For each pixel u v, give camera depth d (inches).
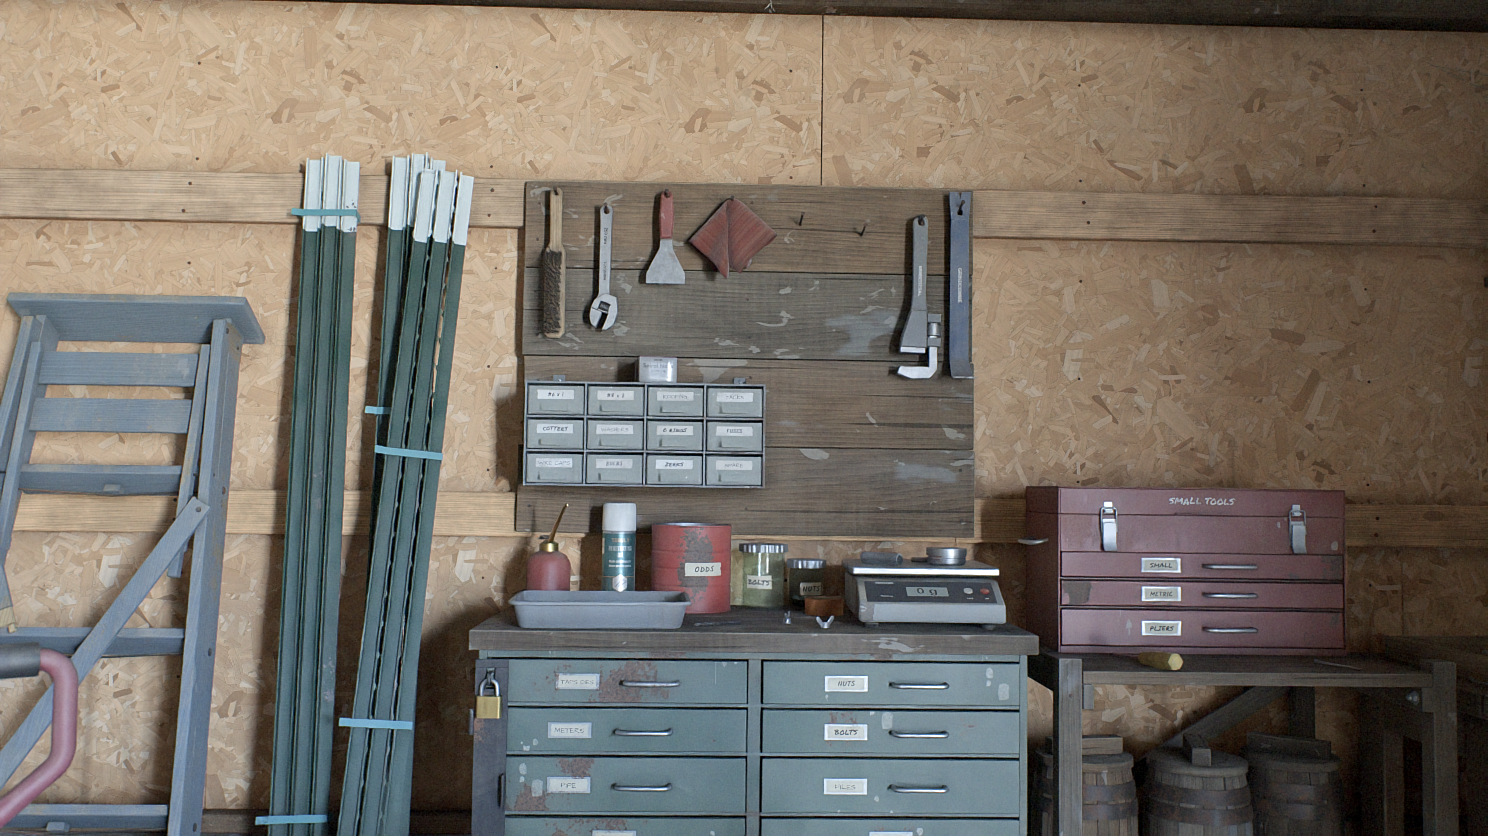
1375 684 78.04
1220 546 86.69
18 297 93.15
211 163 99.13
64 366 92.81
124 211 97.25
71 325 95.77
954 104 101.42
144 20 99.58
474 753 77.32
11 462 89.66
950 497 97.31
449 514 96.72
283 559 97.58
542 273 93.63
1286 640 86.40
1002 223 99.55
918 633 79.06
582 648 77.75
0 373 97.66
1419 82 102.84
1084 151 101.56
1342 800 87.40
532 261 97.23
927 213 98.50
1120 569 86.49
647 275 95.56
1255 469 100.58
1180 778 85.55
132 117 99.12
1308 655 86.40
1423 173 102.43
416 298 93.70
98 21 99.45
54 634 86.89
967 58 101.66
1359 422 101.09
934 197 98.59
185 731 84.11
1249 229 100.19
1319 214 100.43
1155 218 99.98
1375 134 102.47
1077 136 101.61
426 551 89.14
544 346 96.90
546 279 93.44
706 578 89.78
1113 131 101.74
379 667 90.66
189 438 90.68
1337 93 102.56
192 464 90.11
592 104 100.43
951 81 101.51
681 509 96.56
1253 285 101.42
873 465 97.25
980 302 100.58
